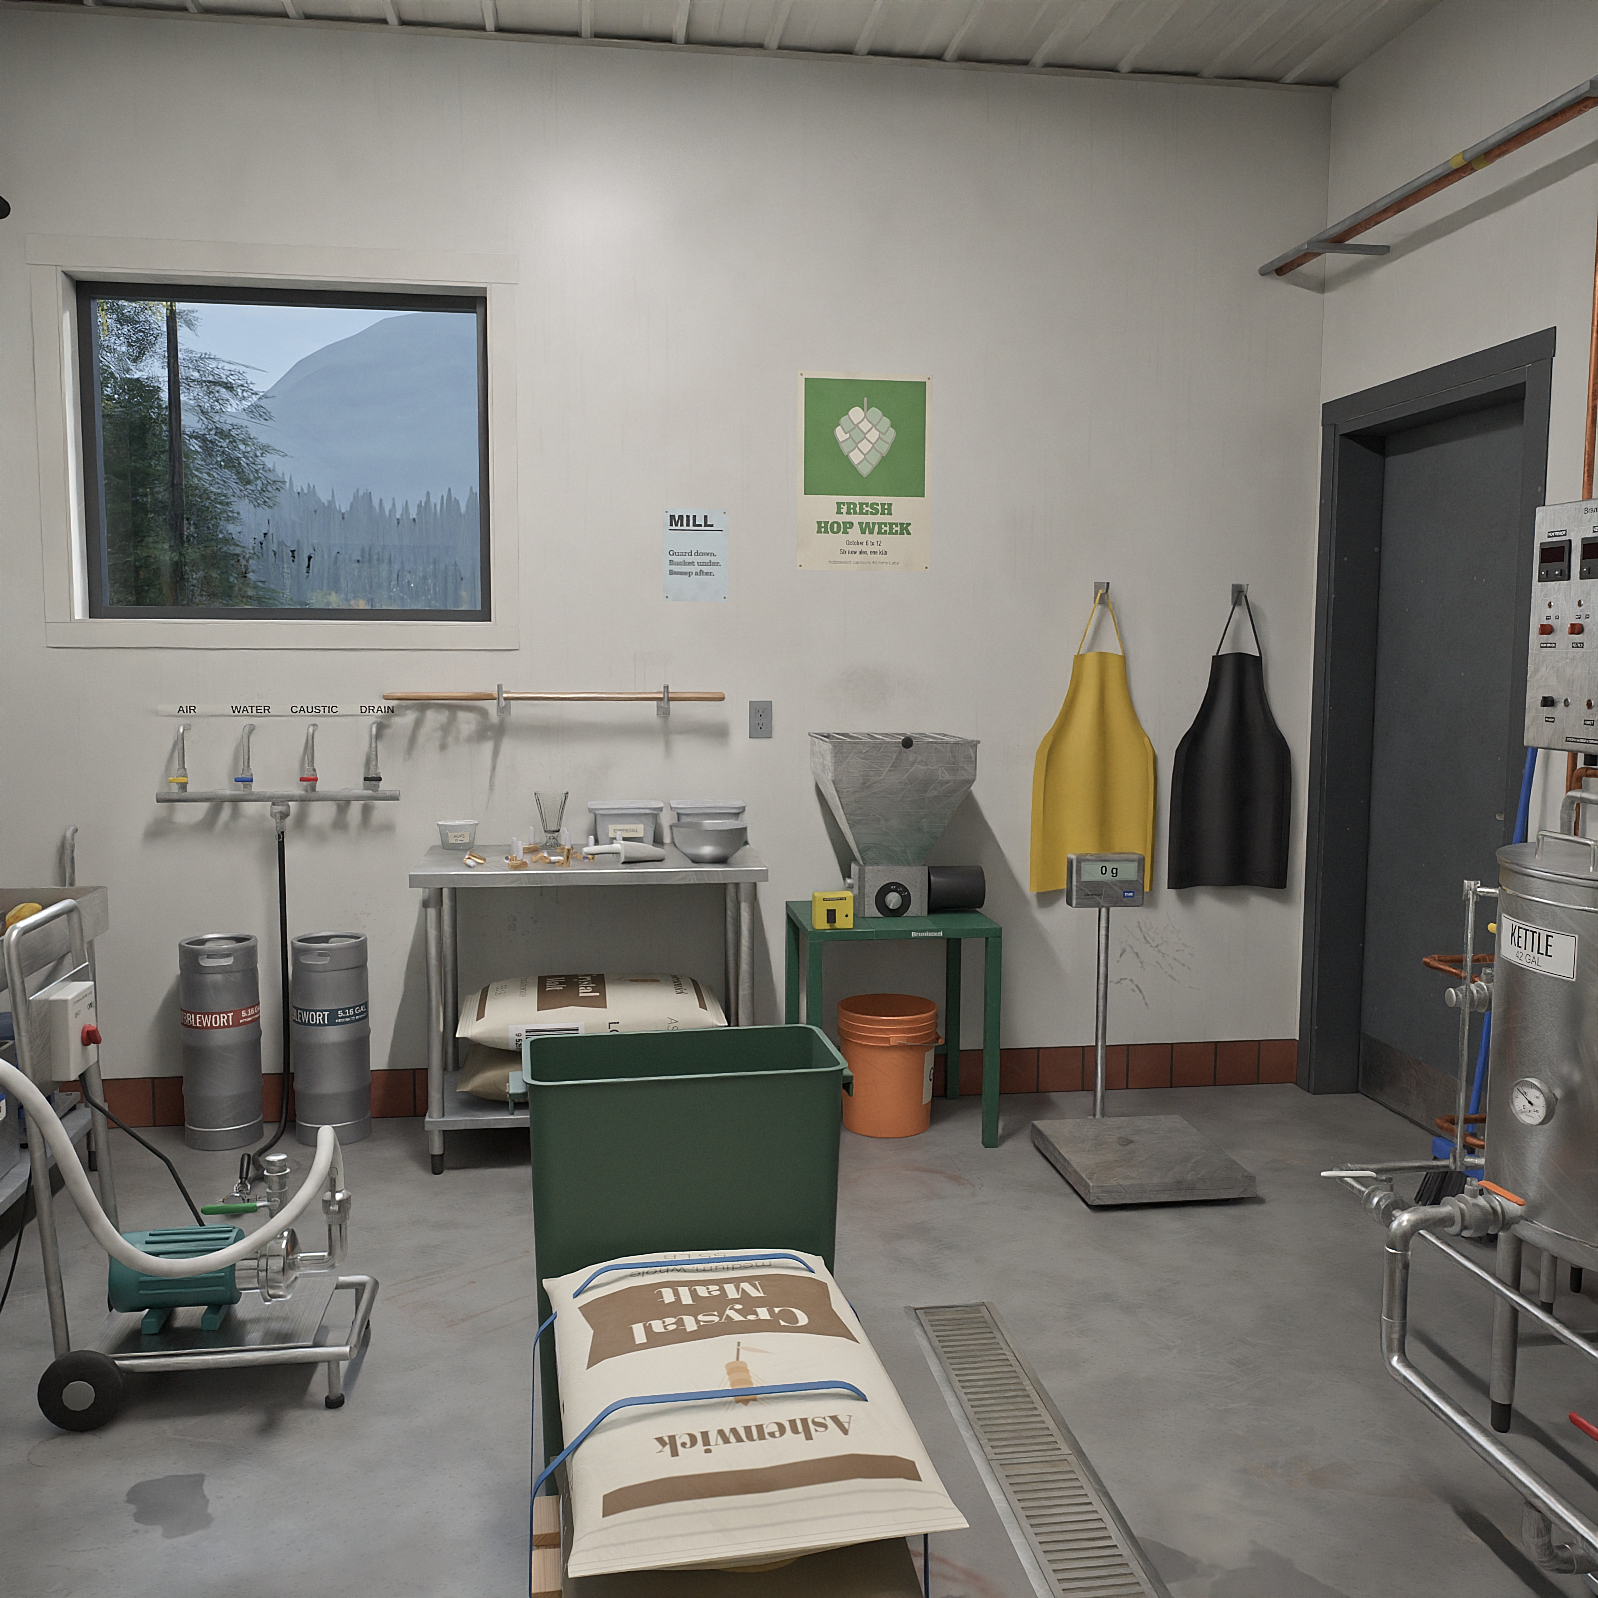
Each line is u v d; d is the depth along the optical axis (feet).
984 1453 8.594
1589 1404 9.211
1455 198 12.925
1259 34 13.825
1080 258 14.857
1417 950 14.531
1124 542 15.205
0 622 13.734
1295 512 15.438
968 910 14.546
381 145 13.811
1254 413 15.272
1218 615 15.426
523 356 14.176
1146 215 14.911
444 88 13.842
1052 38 13.853
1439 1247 8.685
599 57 14.013
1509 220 12.169
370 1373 9.512
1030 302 14.827
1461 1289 10.865
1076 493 15.083
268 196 13.713
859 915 14.127
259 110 13.631
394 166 13.845
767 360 14.510
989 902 15.368
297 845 14.311
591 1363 6.117
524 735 14.521
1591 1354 7.364
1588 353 11.218
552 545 14.385
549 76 13.965
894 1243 11.646
